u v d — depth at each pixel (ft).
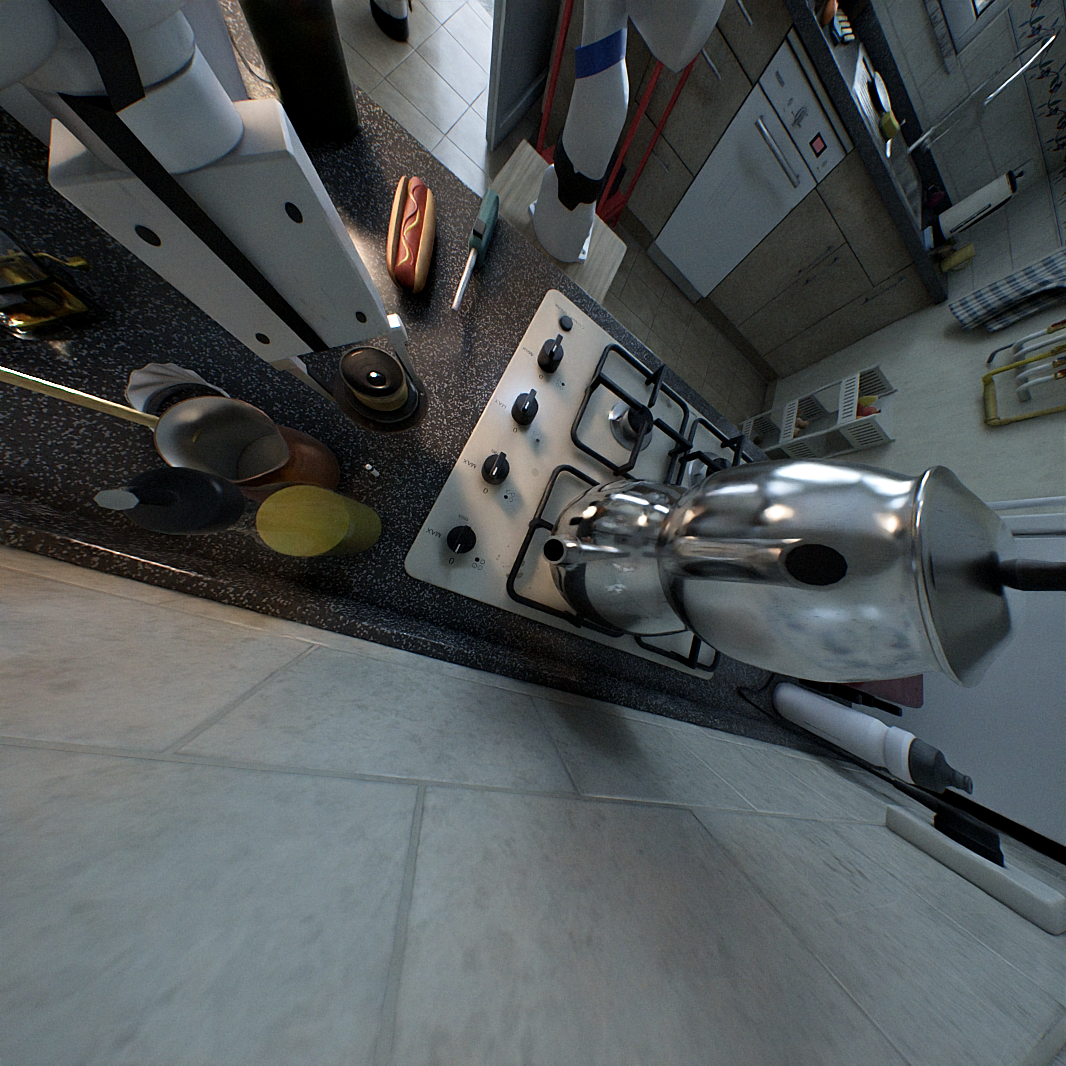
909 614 0.263
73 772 0.240
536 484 1.085
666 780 0.624
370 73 3.847
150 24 0.226
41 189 0.647
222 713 0.353
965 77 3.834
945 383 4.235
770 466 0.404
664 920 0.320
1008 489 3.300
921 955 0.420
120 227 0.327
